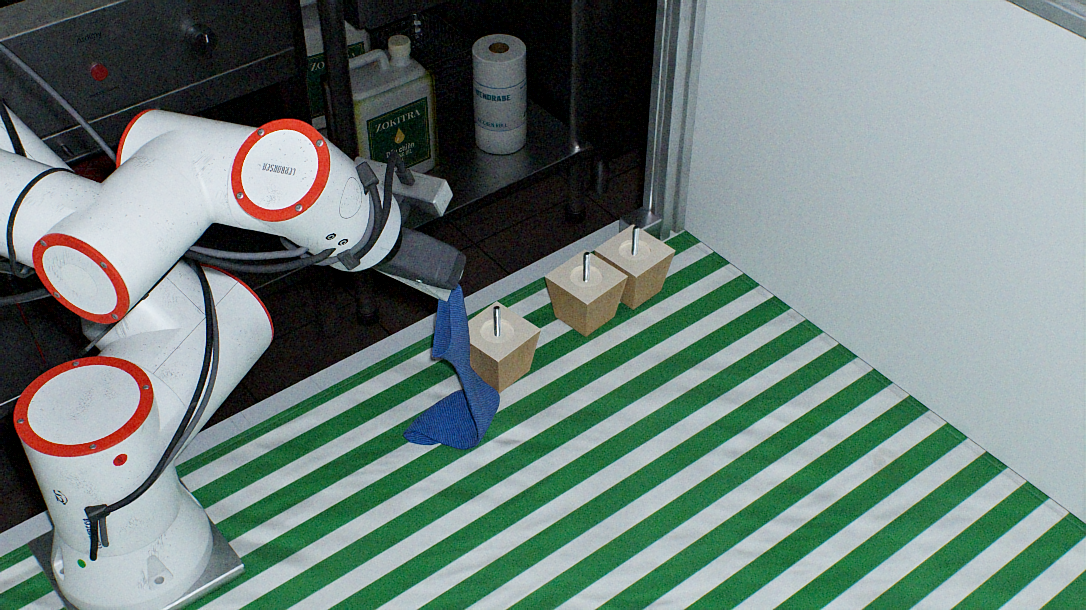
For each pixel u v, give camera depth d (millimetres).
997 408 1352
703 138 1555
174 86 2041
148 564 1203
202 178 982
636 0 2601
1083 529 1316
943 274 1333
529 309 1553
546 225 2877
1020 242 1234
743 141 1498
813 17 1326
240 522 1317
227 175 975
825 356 1497
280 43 2121
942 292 1345
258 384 2514
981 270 1289
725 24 1438
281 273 2451
